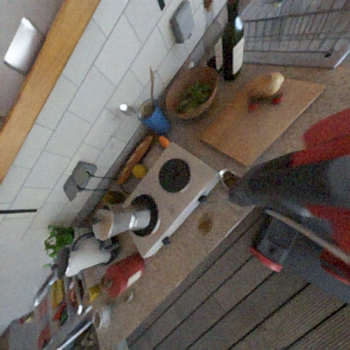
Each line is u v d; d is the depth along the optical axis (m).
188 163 0.446
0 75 0.314
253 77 0.458
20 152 0.421
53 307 0.802
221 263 1.089
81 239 0.483
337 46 0.369
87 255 0.503
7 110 0.355
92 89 0.444
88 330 1.489
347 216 0.088
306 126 0.360
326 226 0.736
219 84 0.552
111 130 0.581
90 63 0.401
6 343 0.959
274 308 0.868
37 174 0.493
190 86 0.584
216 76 0.459
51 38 0.214
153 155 0.652
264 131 0.394
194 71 0.531
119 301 0.535
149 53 0.491
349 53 0.352
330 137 0.093
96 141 0.567
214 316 1.023
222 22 0.603
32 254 0.735
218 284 1.062
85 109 0.466
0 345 1.003
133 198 0.548
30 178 0.486
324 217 0.103
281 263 0.779
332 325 0.734
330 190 0.068
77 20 0.220
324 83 0.364
